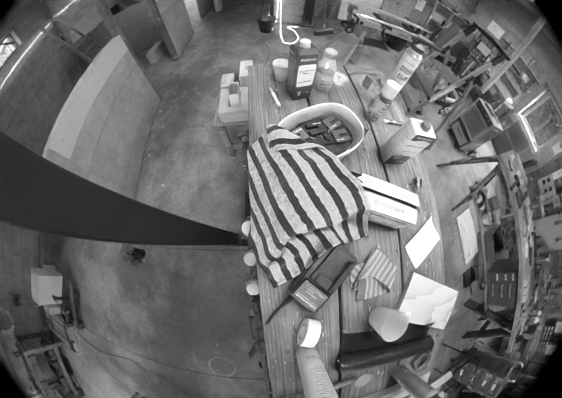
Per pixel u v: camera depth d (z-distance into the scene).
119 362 0.907
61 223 0.110
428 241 0.485
